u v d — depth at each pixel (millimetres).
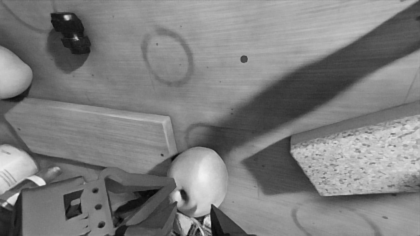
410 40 163
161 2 211
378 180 192
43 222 119
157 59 246
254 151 263
